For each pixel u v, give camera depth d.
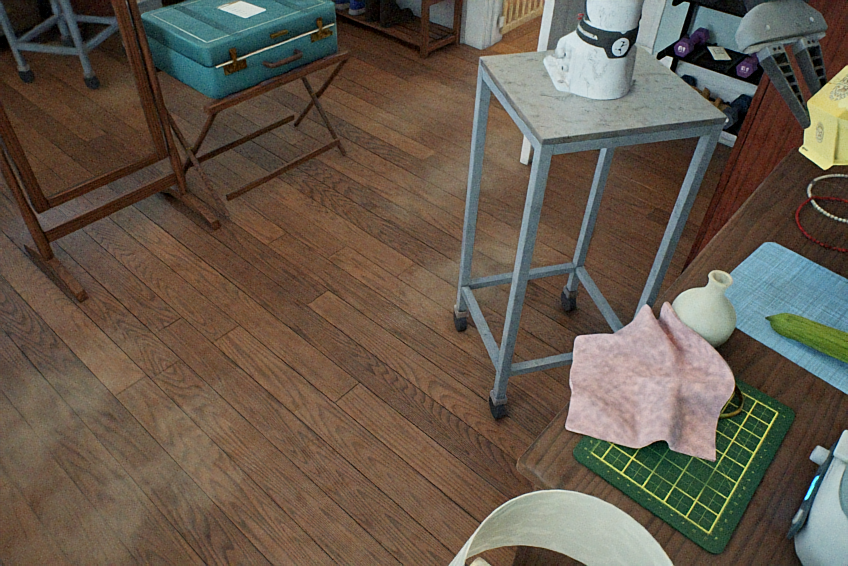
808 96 1.274
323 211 2.554
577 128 1.266
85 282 2.215
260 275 2.270
